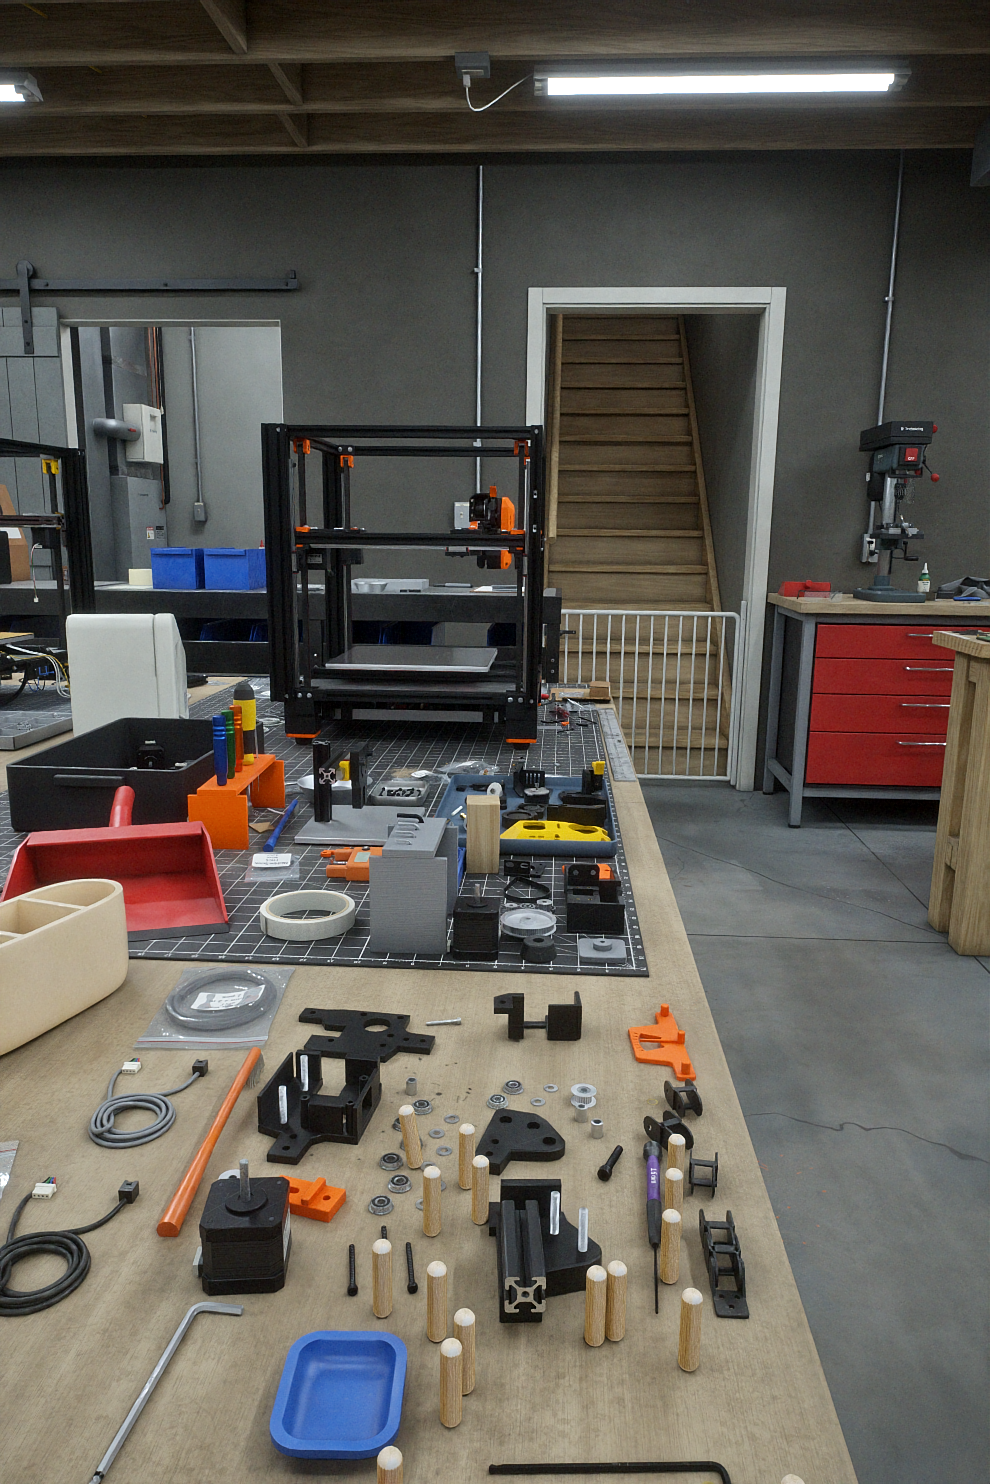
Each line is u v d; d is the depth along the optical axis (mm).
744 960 2844
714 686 5263
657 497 6104
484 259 4330
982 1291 1606
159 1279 549
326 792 1351
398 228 4325
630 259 4296
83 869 1154
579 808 1345
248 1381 484
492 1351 503
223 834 1272
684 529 6156
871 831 4102
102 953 853
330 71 3657
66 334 4595
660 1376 489
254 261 4386
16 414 4528
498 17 3229
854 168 4175
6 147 4154
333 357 4448
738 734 4702
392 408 4477
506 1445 451
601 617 5551
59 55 3327
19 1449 447
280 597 1814
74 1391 477
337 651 2294
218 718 1259
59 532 2402
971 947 2887
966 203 4177
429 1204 579
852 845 3914
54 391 4498
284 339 4445
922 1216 1781
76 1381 483
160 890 1120
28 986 779
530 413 4434
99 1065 766
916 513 4437
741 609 4588
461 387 4442
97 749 1571
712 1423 464
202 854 1172
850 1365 1459
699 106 3623
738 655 4636
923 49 3180
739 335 5069
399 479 4538
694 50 3215
